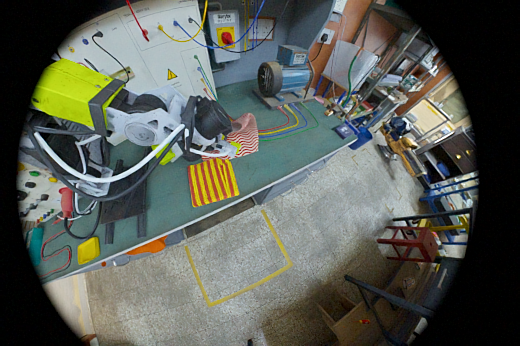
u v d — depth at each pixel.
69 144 0.115
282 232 1.031
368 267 0.840
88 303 0.606
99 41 0.142
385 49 0.625
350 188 1.203
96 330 0.504
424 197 1.122
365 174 1.284
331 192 1.186
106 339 0.488
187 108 0.130
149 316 0.668
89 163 0.173
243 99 0.507
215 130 0.171
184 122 0.122
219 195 0.304
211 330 0.667
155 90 0.129
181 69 0.325
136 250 0.346
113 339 0.505
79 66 0.060
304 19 0.315
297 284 0.837
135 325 0.610
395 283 0.605
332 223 1.049
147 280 0.809
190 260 0.918
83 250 0.224
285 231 1.034
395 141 1.228
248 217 1.089
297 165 0.359
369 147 1.490
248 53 0.463
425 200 1.100
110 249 0.241
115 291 0.718
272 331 0.669
